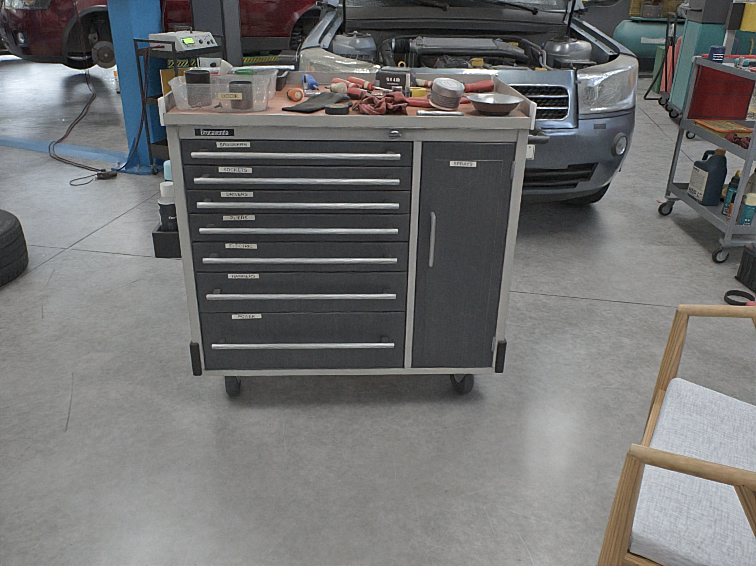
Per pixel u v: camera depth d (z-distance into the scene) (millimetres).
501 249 1838
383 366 1987
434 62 4031
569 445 1924
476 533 1613
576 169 3108
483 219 1795
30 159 4633
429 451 1887
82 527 1604
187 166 1694
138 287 2815
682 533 1022
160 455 1847
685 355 2400
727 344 2479
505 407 2087
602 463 1856
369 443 1914
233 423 1985
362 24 3938
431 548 1568
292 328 1915
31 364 2255
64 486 1730
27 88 7297
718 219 3191
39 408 2032
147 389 2135
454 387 2162
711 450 1201
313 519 1644
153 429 1951
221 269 1823
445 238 1814
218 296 1815
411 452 1881
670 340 1399
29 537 1573
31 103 6510
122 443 1891
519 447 1911
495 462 1850
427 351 1970
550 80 2925
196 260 1808
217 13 4574
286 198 1744
